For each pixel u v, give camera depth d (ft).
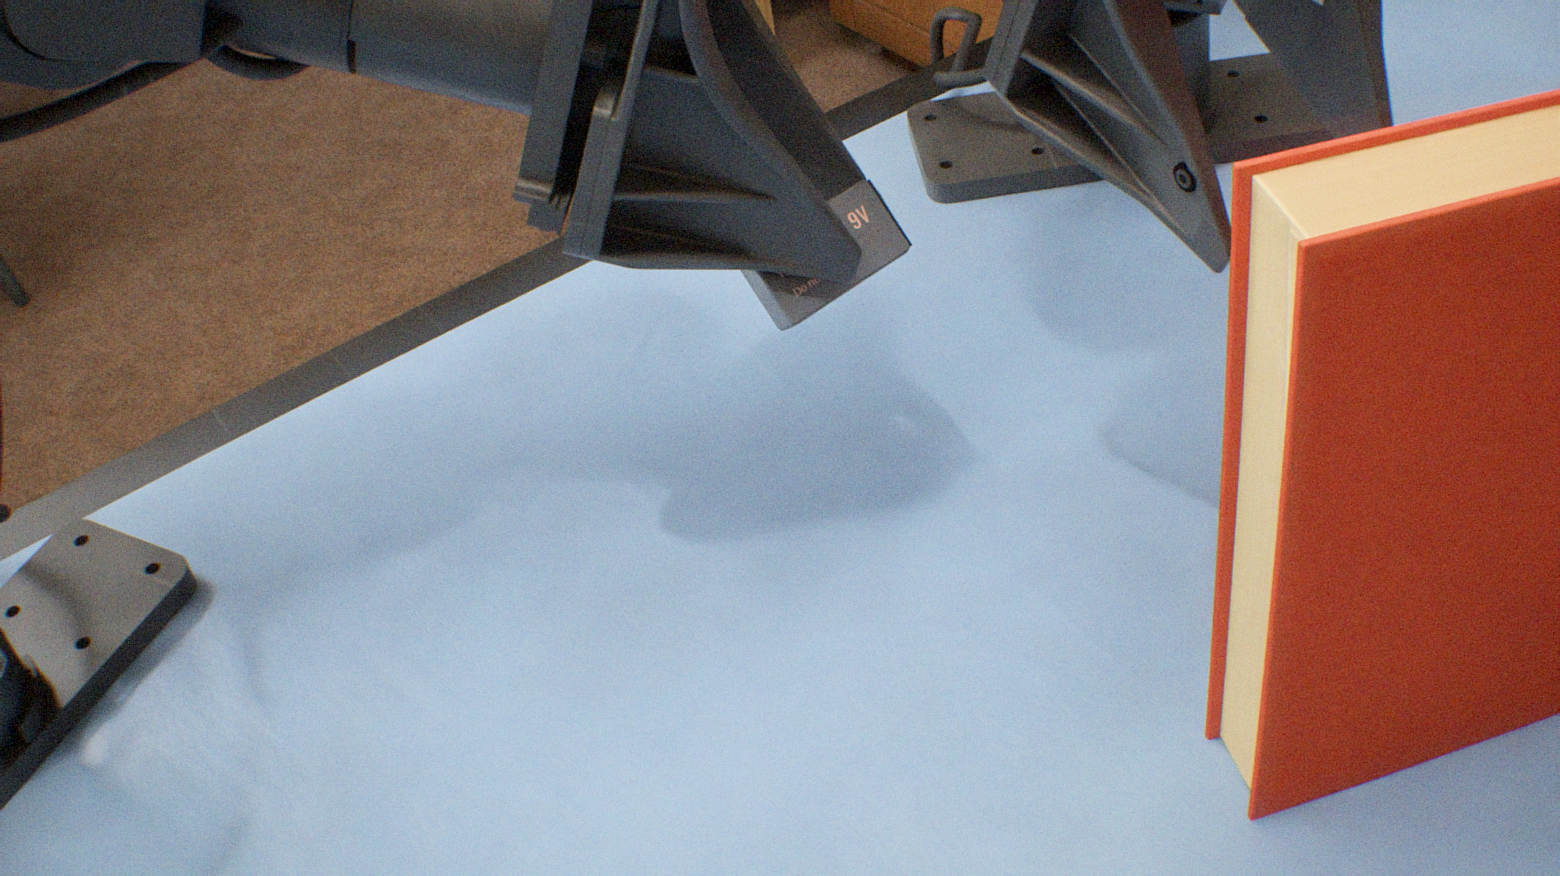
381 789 1.791
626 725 1.822
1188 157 1.503
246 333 7.059
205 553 2.100
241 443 2.254
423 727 1.850
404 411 2.261
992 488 2.024
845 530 2.002
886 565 1.953
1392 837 1.594
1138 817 1.656
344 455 2.209
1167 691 1.768
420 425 2.236
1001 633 1.856
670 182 1.646
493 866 1.701
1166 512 1.960
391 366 2.338
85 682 1.906
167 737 1.876
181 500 2.181
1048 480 2.023
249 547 2.099
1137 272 2.297
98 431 6.688
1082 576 1.903
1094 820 1.660
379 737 1.846
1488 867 1.551
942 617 1.884
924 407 2.145
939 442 2.094
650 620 1.932
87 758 1.863
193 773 1.832
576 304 2.391
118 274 7.542
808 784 1.737
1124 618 1.850
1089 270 2.312
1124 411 2.096
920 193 2.492
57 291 7.507
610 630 1.927
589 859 1.696
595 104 1.563
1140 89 1.522
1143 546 1.925
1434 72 2.593
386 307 7.068
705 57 1.533
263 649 1.964
